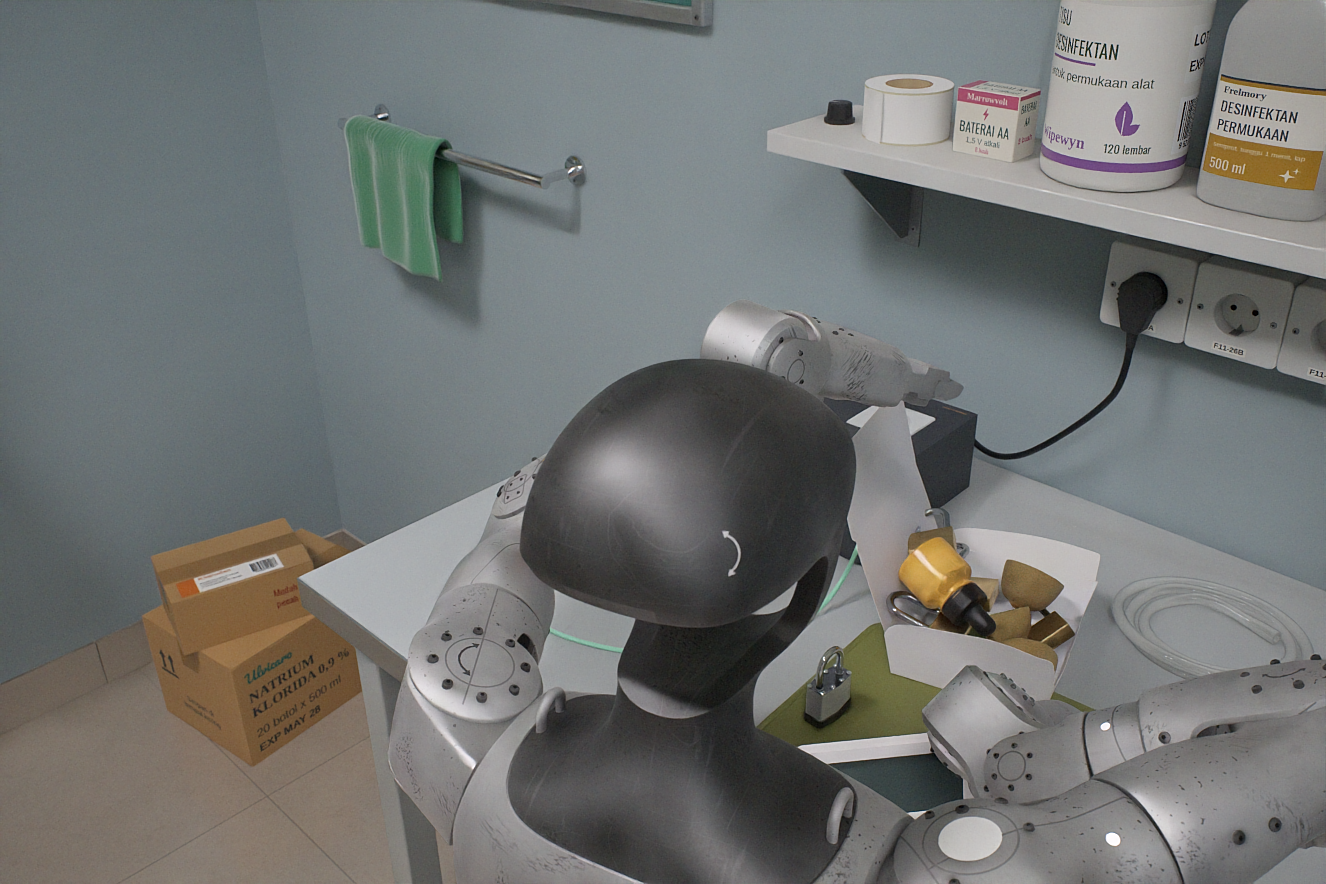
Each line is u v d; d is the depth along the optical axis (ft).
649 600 1.401
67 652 7.540
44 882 6.372
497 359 6.570
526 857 1.750
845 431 1.638
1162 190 3.393
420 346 7.095
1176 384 3.867
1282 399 3.645
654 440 1.428
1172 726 1.916
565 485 1.449
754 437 1.454
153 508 7.638
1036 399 4.254
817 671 3.151
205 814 6.775
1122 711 2.017
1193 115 3.348
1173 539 3.986
